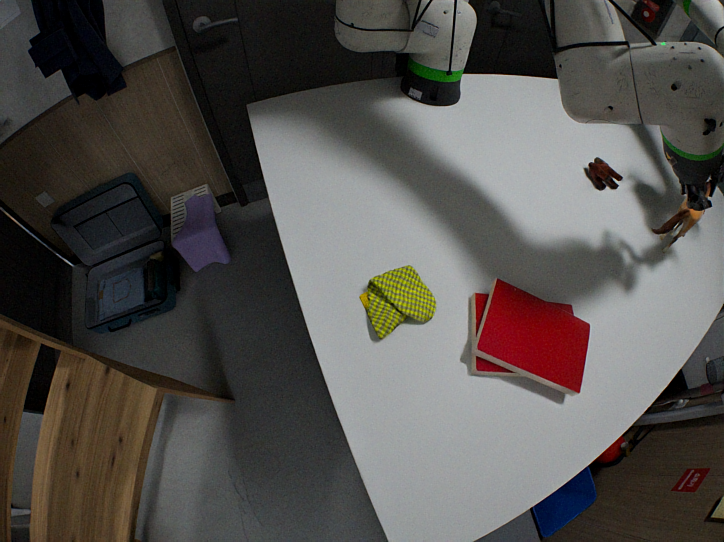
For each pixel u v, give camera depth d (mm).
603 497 684
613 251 479
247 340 1277
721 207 618
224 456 1062
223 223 1533
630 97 205
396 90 656
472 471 327
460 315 417
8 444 319
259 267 1427
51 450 467
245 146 1242
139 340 1247
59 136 770
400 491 318
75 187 1011
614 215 521
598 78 223
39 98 590
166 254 1334
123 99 815
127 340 1242
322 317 411
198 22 669
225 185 1458
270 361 1243
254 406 1160
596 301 431
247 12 711
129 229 1330
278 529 944
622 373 377
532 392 370
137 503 876
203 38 735
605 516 579
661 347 394
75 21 399
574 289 440
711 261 494
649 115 204
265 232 1512
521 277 446
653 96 181
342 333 403
